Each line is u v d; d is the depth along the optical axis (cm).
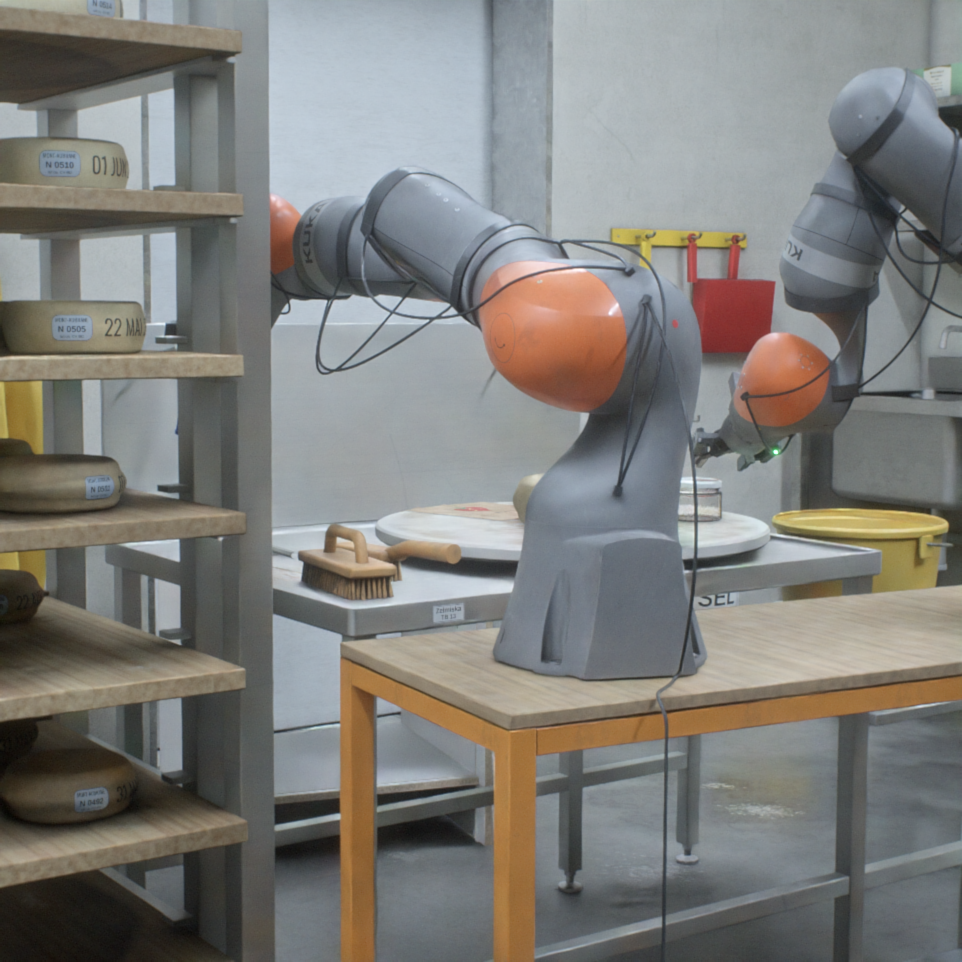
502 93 490.5
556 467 196.2
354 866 206.9
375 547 256.7
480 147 495.1
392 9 475.1
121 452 289.0
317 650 478.5
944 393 544.4
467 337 326.4
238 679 224.3
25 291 396.0
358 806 206.4
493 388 330.7
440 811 327.8
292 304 465.3
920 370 567.7
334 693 482.7
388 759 390.0
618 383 188.8
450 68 487.2
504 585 251.3
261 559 228.2
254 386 225.5
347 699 205.4
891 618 224.2
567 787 344.8
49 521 213.0
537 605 191.6
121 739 290.7
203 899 242.1
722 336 508.6
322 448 310.6
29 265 396.0
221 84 223.3
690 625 194.8
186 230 233.8
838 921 286.7
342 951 209.9
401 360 318.5
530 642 191.1
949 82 524.6
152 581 419.7
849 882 284.2
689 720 180.5
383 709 492.3
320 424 310.0
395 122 478.6
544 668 189.1
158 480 293.2
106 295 407.1
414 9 479.1
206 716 240.1
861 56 540.6
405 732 414.8
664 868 176.3
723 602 335.8
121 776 228.3
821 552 286.8
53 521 213.0
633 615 185.2
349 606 225.9
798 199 530.4
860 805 283.9
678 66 499.3
